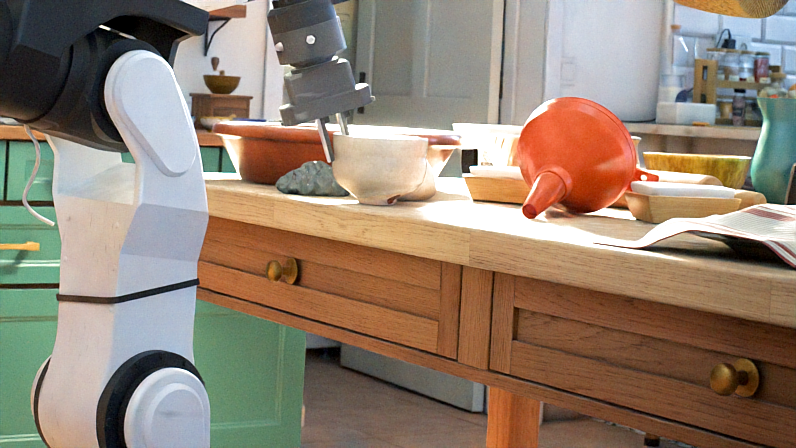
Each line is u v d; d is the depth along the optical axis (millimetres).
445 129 5308
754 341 1487
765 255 1558
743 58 5351
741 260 1539
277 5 2076
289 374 4006
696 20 5252
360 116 5829
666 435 1582
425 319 1958
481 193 2294
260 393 3973
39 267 3669
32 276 3661
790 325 1390
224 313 3914
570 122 2065
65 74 1625
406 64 5582
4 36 1571
